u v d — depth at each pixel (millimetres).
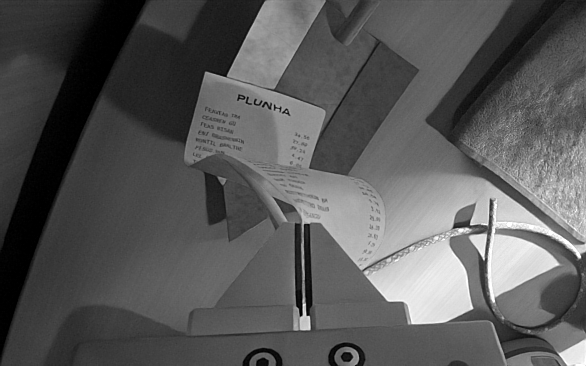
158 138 196
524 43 226
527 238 311
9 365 232
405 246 282
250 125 200
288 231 133
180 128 197
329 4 187
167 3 165
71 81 185
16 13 115
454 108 239
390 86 210
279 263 123
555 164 279
